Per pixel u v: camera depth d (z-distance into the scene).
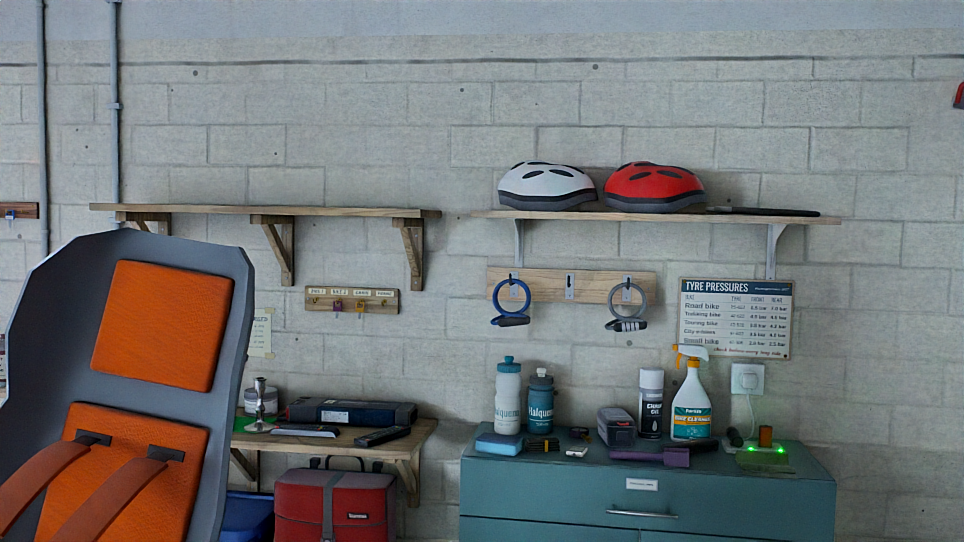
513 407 2.131
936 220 2.059
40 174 2.418
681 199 1.921
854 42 2.058
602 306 2.207
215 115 2.339
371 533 2.109
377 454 1.982
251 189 2.339
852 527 2.149
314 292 2.316
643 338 2.197
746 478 1.831
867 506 2.139
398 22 2.236
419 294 2.285
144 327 0.892
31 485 0.773
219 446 0.852
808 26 2.072
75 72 2.397
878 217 2.080
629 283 2.069
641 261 2.182
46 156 2.425
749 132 2.114
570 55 2.170
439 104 2.235
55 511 0.868
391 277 2.294
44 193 2.424
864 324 2.105
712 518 1.850
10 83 2.433
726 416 2.178
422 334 2.292
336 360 2.338
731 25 2.101
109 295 0.904
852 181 2.084
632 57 2.146
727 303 2.149
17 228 2.466
